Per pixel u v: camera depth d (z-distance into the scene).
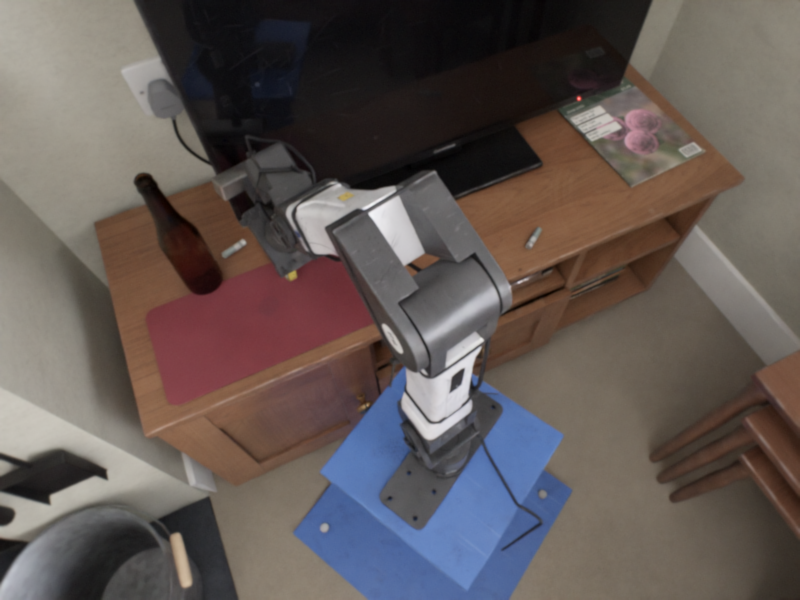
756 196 1.220
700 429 1.025
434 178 0.407
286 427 1.022
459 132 0.928
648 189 0.974
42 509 0.926
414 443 0.631
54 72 0.763
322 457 1.278
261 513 1.222
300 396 0.934
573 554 1.169
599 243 0.933
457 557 0.683
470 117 0.909
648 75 1.364
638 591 1.133
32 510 0.913
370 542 1.178
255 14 0.617
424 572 1.148
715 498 1.216
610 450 1.271
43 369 0.737
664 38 1.275
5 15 0.685
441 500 0.706
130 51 0.784
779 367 0.831
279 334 0.850
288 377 0.831
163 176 0.982
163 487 1.081
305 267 0.908
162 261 0.924
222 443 0.931
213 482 1.249
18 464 0.729
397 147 0.892
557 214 0.952
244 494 1.243
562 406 1.323
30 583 0.960
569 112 1.061
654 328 1.416
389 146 0.882
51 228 0.968
